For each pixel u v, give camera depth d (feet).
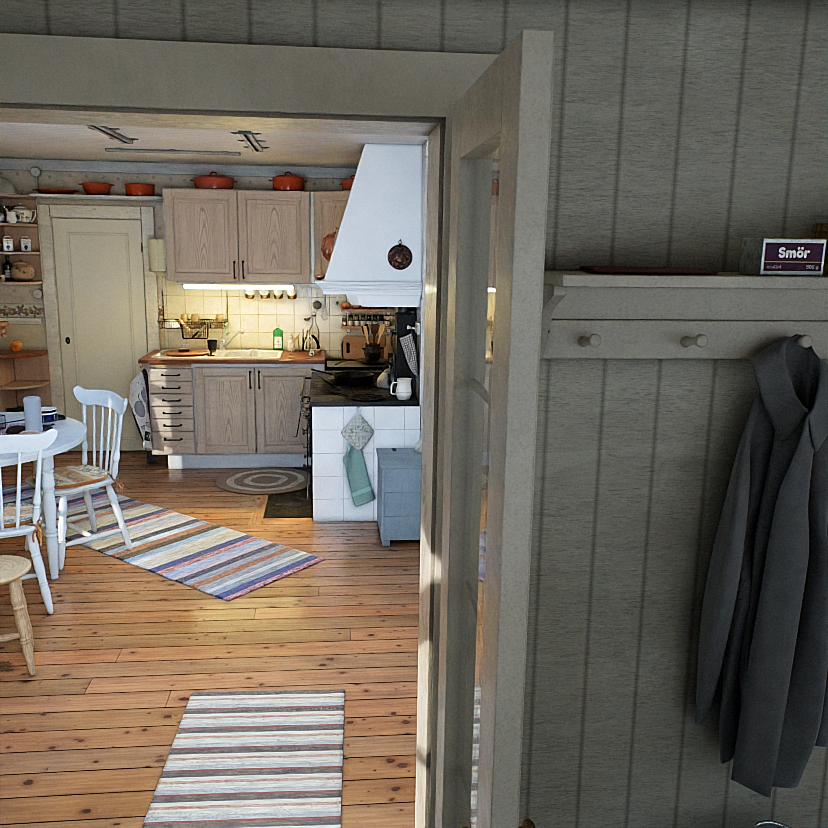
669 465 5.415
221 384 21.566
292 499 19.541
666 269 4.505
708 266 5.174
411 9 4.710
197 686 11.290
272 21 4.653
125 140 16.942
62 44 4.515
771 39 4.936
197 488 20.321
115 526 17.481
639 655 5.672
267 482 20.797
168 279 21.796
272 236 21.835
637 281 4.347
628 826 5.934
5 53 4.498
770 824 5.701
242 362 21.420
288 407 21.857
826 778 6.013
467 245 4.490
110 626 13.005
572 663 5.635
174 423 21.647
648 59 4.891
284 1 4.638
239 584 14.611
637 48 4.872
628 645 5.648
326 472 17.809
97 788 9.182
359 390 18.929
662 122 4.971
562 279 4.314
